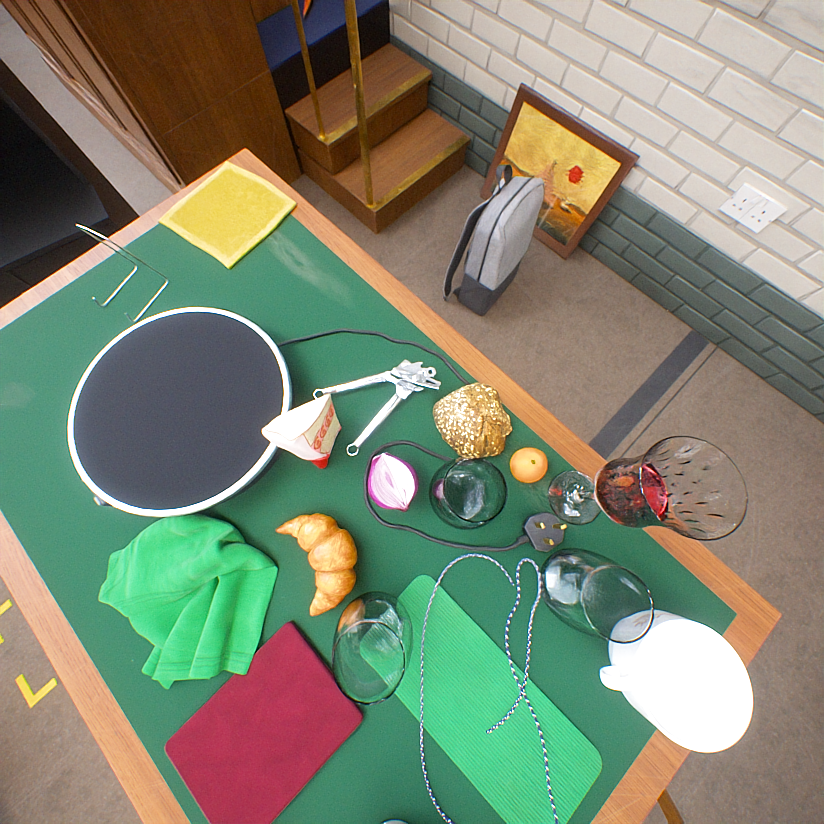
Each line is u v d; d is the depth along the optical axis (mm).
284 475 486
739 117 936
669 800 727
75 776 1044
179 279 581
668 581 441
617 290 1486
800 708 1063
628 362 1392
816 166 896
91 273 587
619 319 1447
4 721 1085
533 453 441
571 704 406
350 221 1612
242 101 1299
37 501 482
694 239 1207
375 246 1570
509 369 1392
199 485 428
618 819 378
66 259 916
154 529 442
